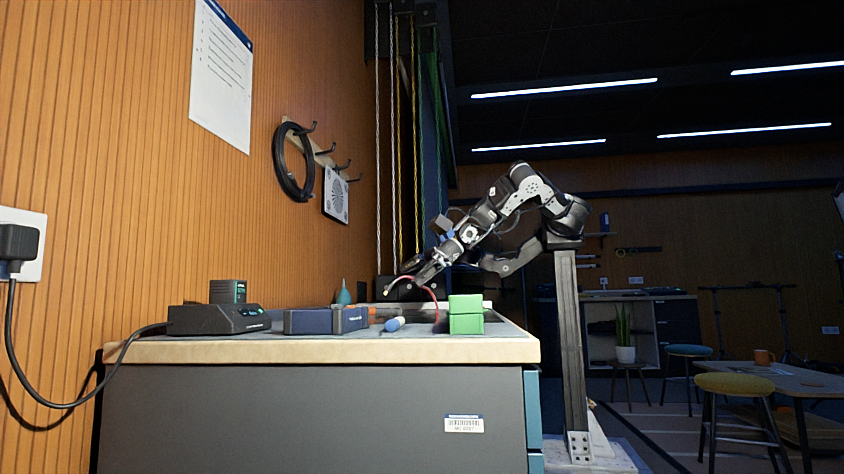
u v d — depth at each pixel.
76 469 0.527
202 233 0.796
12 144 0.469
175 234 0.722
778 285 4.442
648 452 2.388
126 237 0.619
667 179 5.227
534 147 5.012
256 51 1.035
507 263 1.420
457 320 0.516
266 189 1.055
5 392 0.451
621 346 3.383
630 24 2.794
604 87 3.589
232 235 0.896
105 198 0.586
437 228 1.064
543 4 2.582
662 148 5.153
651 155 5.297
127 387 0.543
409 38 2.172
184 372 0.534
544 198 1.021
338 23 1.738
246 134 0.965
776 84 3.662
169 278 0.704
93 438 0.552
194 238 0.772
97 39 0.584
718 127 4.530
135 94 0.648
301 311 0.566
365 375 0.500
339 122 1.692
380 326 0.701
